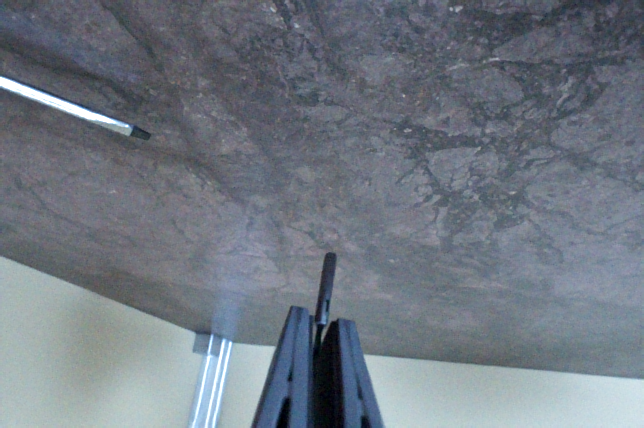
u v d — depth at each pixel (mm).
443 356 778
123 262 519
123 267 538
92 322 688
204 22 182
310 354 87
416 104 209
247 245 411
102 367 704
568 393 743
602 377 736
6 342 570
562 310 457
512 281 401
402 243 358
